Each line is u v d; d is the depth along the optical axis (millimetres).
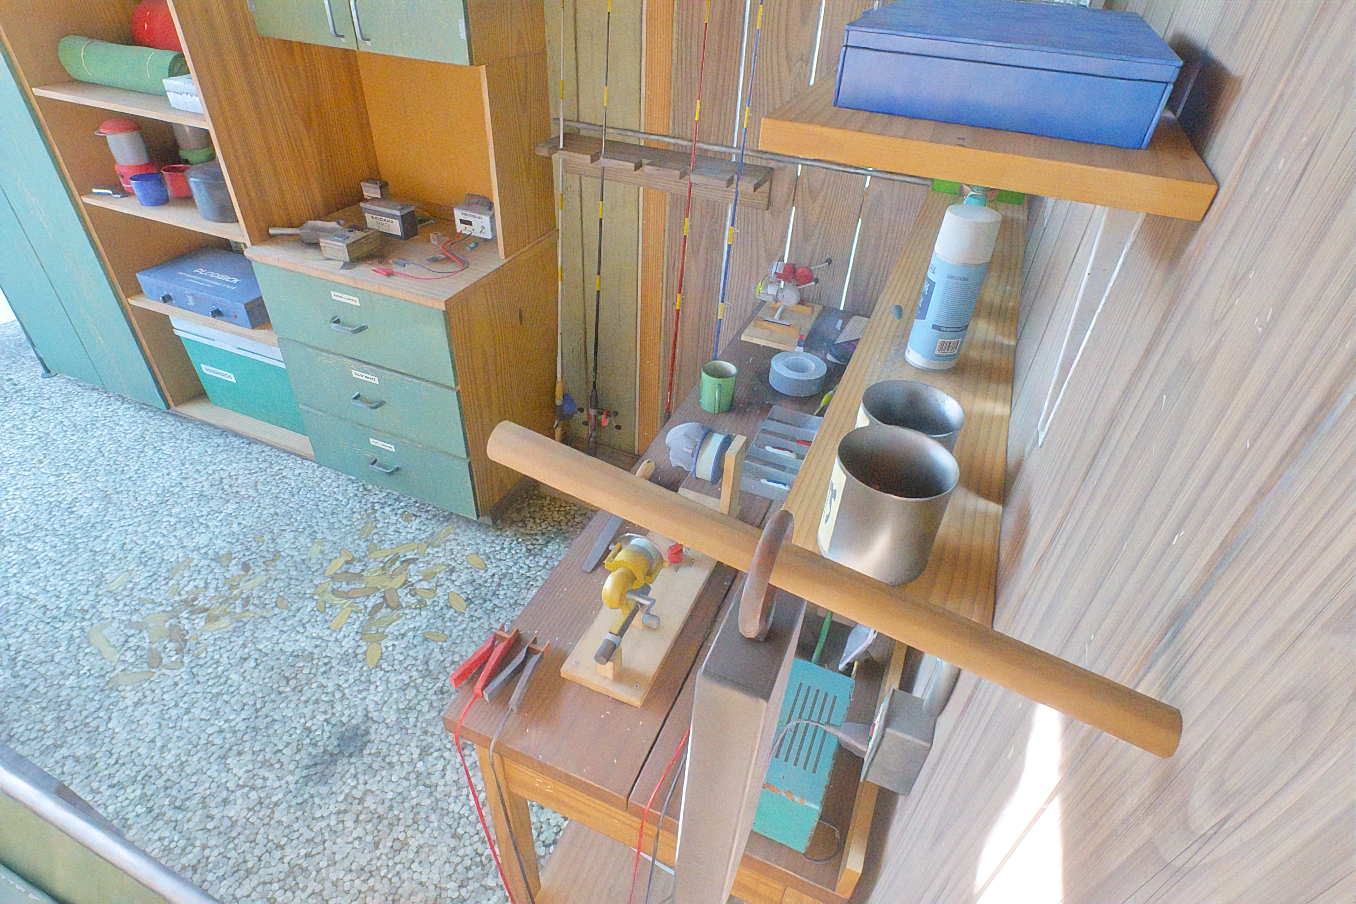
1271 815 183
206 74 1884
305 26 1907
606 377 2646
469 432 2231
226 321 2451
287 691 1979
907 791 764
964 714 602
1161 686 263
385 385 2222
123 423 2892
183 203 2328
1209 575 257
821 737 875
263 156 2097
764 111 1920
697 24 1866
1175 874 218
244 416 2804
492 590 2301
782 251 2116
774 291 1845
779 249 2116
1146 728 241
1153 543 310
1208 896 199
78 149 2293
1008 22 476
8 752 1356
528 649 1088
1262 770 191
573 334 2595
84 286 2571
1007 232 1335
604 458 2771
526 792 1095
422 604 2241
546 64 2077
